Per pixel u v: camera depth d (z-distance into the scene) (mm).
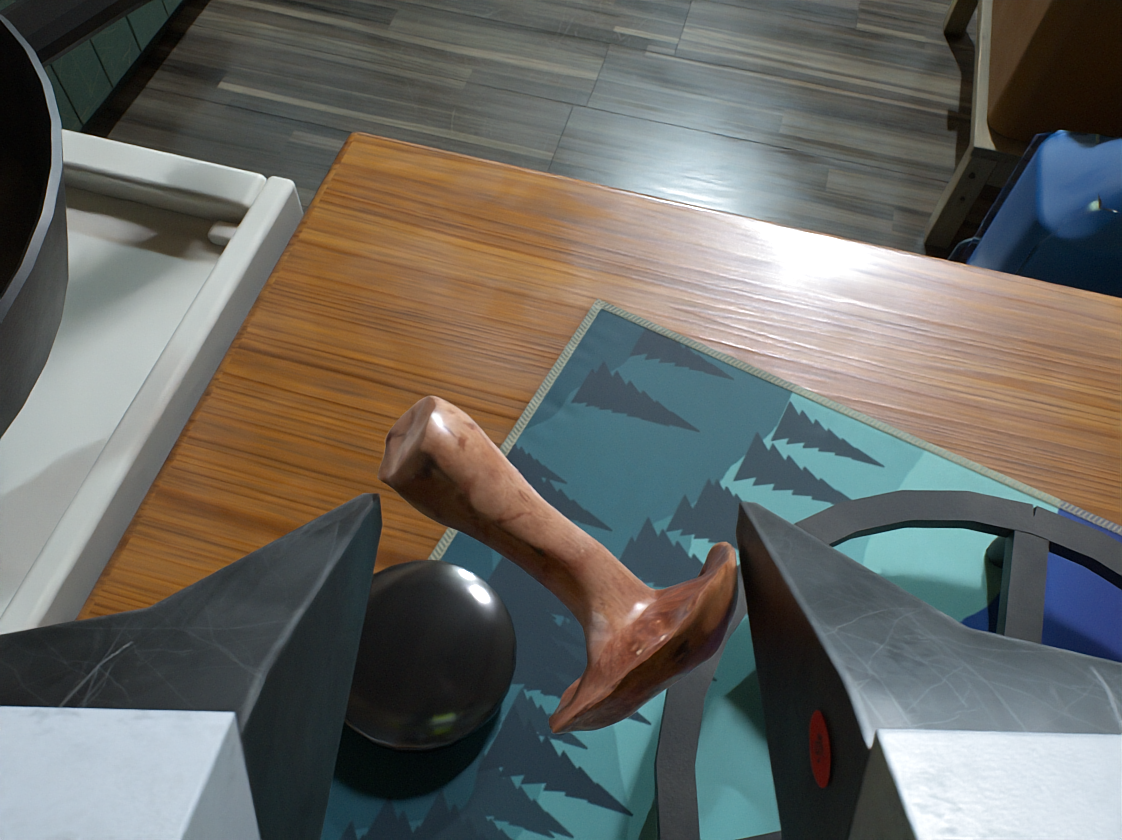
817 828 95
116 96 1704
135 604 285
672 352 333
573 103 1723
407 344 338
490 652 262
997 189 1634
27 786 72
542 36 1821
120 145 380
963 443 321
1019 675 89
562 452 311
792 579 111
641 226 370
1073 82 1280
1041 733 79
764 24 1856
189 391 332
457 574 276
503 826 251
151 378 322
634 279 356
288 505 303
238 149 1641
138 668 87
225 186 369
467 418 135
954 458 313
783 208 1598
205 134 1659
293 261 357
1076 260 1095
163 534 297
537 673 273
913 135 1700
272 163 1625
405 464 130
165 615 98
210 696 84
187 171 373
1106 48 1229
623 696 120
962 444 321
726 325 345
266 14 1836
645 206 376
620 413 319
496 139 1669
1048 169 1136
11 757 75
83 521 293
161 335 346
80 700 84
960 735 78
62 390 332
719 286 355
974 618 284
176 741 77
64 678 86
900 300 354
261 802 87
